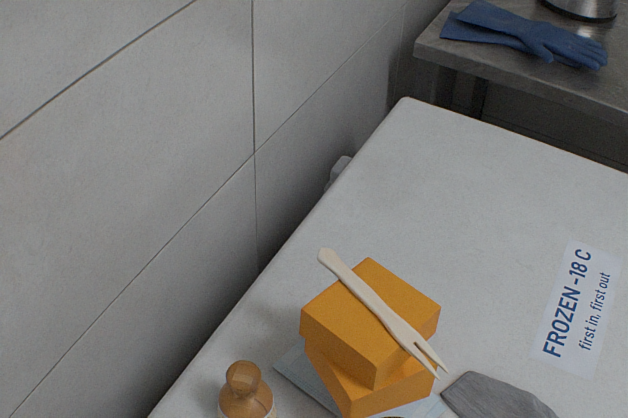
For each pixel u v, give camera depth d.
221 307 1.108
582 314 0.876
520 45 1.346
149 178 0.788
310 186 1.292
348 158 1.115
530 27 1.356
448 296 0.892
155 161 0.787
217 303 1.088
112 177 0.719
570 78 1.295
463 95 2.191
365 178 1.058
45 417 0.737
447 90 2.099
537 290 0.906
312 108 1.166
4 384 0.648
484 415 0.753
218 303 1.092
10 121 0.547
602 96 1.256
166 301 0.928
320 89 1.168
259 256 1.184
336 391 0.694
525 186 1.065
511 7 1.515
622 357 0.825
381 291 0.708
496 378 0.800
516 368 0.811
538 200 1.042
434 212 1.009
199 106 0.833
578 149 2.104
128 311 0.843
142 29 0.673
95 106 0.650
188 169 0.863
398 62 1.525
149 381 0.959
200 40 0.780
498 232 0.985
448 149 1.123
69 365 0.755
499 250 0.958
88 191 0.688
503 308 0.881
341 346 0.668
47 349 0.705
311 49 1.073
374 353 0.651
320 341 0.692
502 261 0.943
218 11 0.791
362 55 1.296
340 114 1.302
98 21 0.606
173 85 0.764
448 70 2.018
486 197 1.040
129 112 0.706
